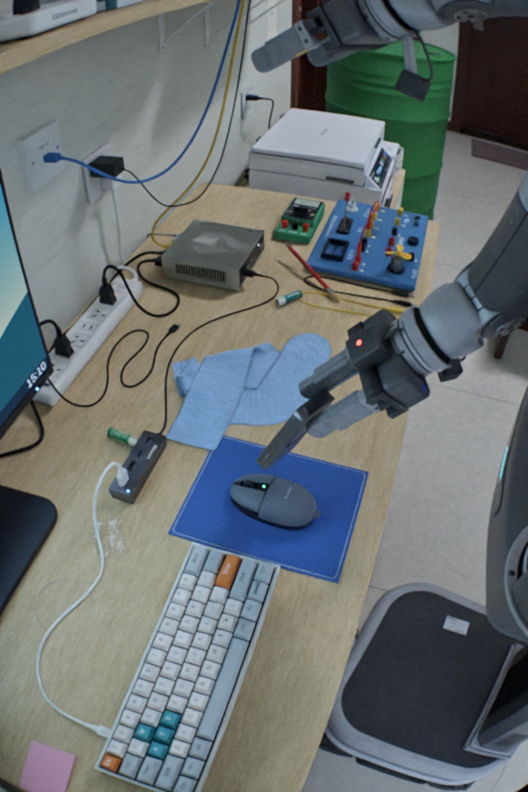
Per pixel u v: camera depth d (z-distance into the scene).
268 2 1.484
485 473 1.653
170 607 0.589
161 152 1.171
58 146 0.808
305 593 0.630
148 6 0.595
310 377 0.631
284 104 1.921
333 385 0.634
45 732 0.500
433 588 1.139
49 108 0.778
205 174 1.429
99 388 0.863
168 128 1.167
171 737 0.489
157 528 0.692
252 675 0.561
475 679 0.981
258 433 0.800
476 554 1.459
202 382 0.846
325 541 0.676
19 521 0.679
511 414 1.822
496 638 1.042
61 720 0.513
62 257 0.938
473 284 0.483
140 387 0.864
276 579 0.632
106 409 0.832
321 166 1.353
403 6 0.414
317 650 0.580
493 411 1.833
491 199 2.983
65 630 0.592
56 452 0.775
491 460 1.688
